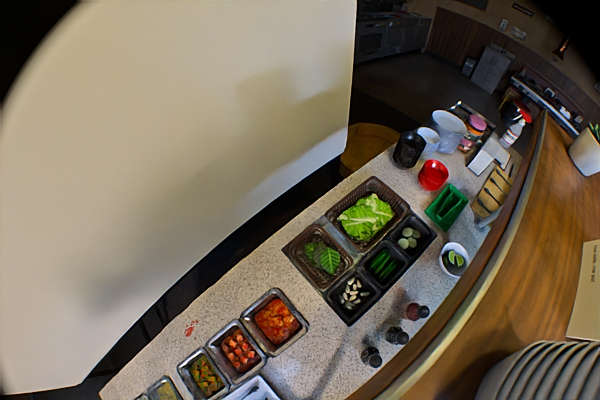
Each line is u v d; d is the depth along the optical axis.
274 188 0.653
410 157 0.597
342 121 0.592
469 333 0.110
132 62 0.146
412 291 0.542
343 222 0.644
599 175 0.133
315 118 0.508
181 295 1.536
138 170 0.288
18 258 0.147
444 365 0.105
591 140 0.095
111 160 0.232
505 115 1.861
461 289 0.129
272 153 0.518
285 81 0.352
